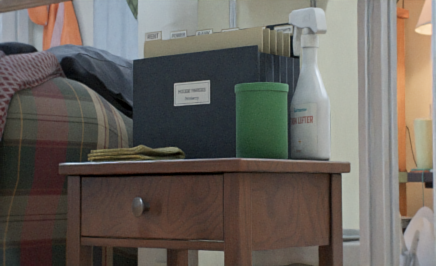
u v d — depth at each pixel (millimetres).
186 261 2053
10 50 2491
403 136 4773
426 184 4407
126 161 1742
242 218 1591
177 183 1676
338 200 1809
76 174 1823
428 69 4812
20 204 2041
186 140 1891
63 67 2281
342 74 2557
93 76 2281
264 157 1670
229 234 1597
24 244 2071
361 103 1131
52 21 6474
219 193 1616
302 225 1729
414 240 3702
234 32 1856
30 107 2034
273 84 1678
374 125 1120
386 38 1124
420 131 4280
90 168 1796
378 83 1118
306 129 1779
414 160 4725
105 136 2188
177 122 1907
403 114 4780
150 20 2213
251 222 1609
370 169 1128
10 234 2041
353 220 2574
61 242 2147
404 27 4904
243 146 1685
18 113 2008
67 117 2107
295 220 1714
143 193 1727
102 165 1776
